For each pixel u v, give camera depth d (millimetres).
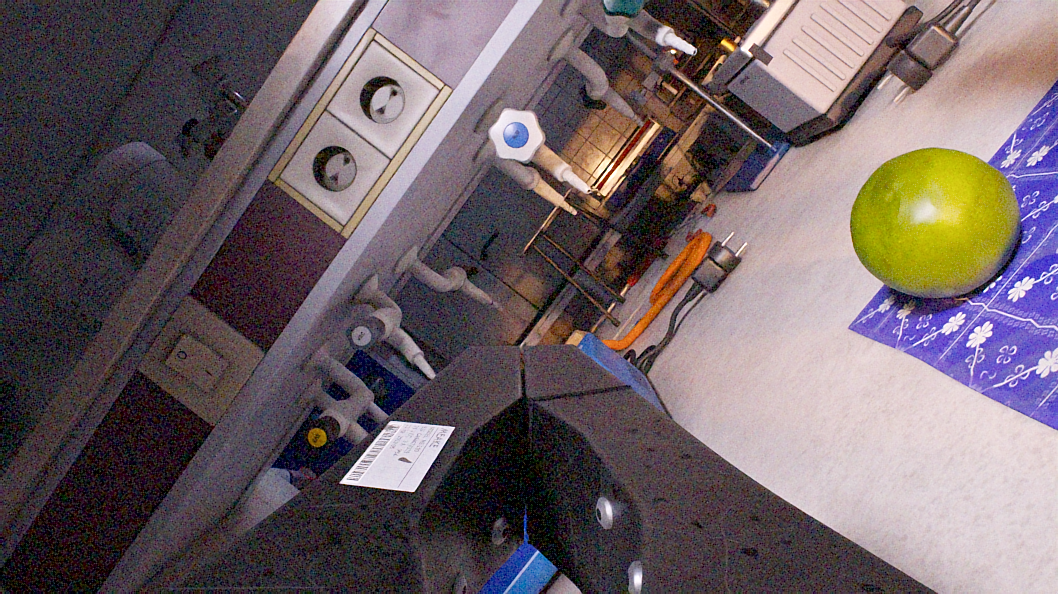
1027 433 268
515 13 606
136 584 752
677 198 4423
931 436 317
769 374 529
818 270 586
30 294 4845
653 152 3799
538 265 3795
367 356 3741
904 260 337
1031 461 258
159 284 648
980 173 327
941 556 265
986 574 242
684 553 74
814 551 74
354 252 641
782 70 818
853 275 515
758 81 862
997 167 430
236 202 648
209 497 808
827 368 452
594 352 697
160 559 799
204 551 925
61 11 3764
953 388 326
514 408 107
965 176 326
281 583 70
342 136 629
